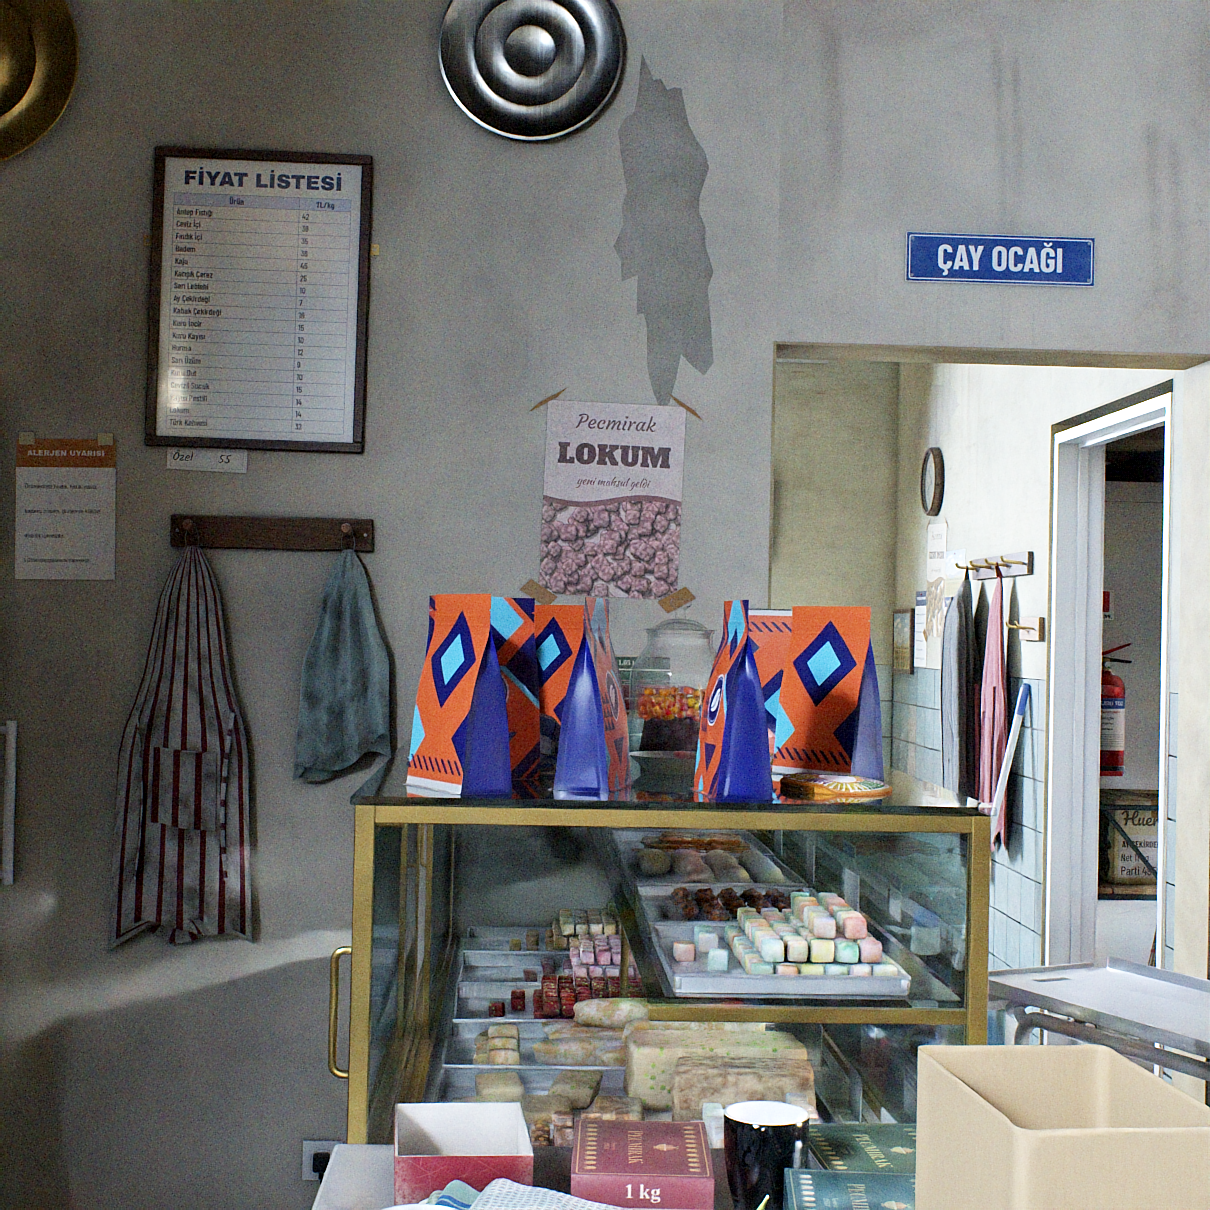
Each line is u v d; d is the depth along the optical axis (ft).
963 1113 4.079
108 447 12.654
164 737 12.481
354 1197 5.861
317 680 12.531
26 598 12.623
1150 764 23.310
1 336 12.642
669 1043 8.215
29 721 12.611
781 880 9.233
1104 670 22.912
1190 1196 3.750
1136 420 15.258
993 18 13.008
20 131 12.643
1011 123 13.002
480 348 12.798
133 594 12.658
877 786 7.078
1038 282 12.972
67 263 12.672
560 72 12.832
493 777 6.691
